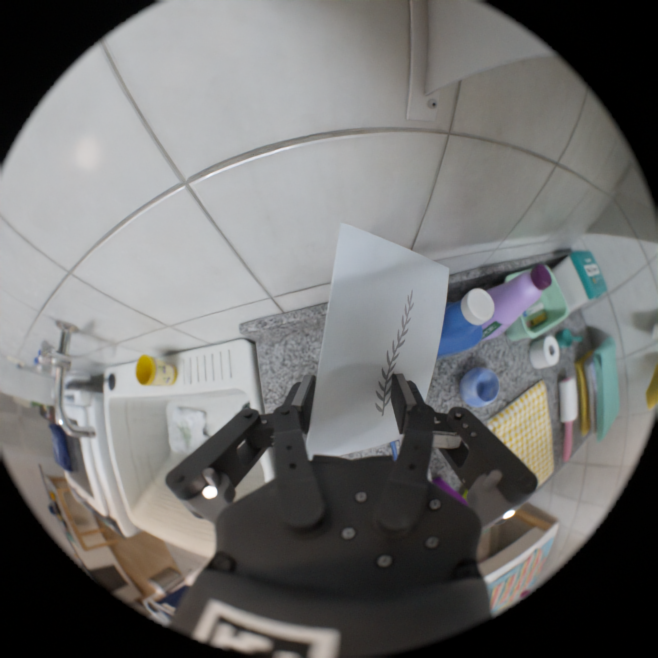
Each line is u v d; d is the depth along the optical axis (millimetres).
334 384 114
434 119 88
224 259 195
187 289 224
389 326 127
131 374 415
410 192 158
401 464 53
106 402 393
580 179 91
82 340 251
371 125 98
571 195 129
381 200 165
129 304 211
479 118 80
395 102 81
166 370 364
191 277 206
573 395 205
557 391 258
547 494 275
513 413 264
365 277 116
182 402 669
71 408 322
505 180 137
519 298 202
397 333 130
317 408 111
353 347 117
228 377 385
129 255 143
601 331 218
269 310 330
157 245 148
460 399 313
